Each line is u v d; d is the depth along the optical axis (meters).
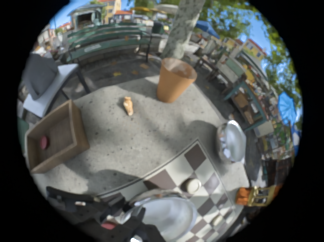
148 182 0.116
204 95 1.550
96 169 0.101
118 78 1.178
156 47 1.950
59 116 0.096
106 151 0.124
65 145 0.091
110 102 0.173
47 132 0.076
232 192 0.119
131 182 0.109
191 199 0.109
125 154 0.132
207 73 2.277
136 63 1.498
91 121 0.140
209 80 1.929
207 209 0.092
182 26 1.061
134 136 0.153
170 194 0.080
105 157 0.118
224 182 0.138
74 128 0.089
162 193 0.080
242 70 1.133
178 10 0.804
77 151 0.090
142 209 0.059
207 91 1.672
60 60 0.507
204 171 0.148
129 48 1.557
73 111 0.103
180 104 0.225
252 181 0.780
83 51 0.717
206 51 1.999
